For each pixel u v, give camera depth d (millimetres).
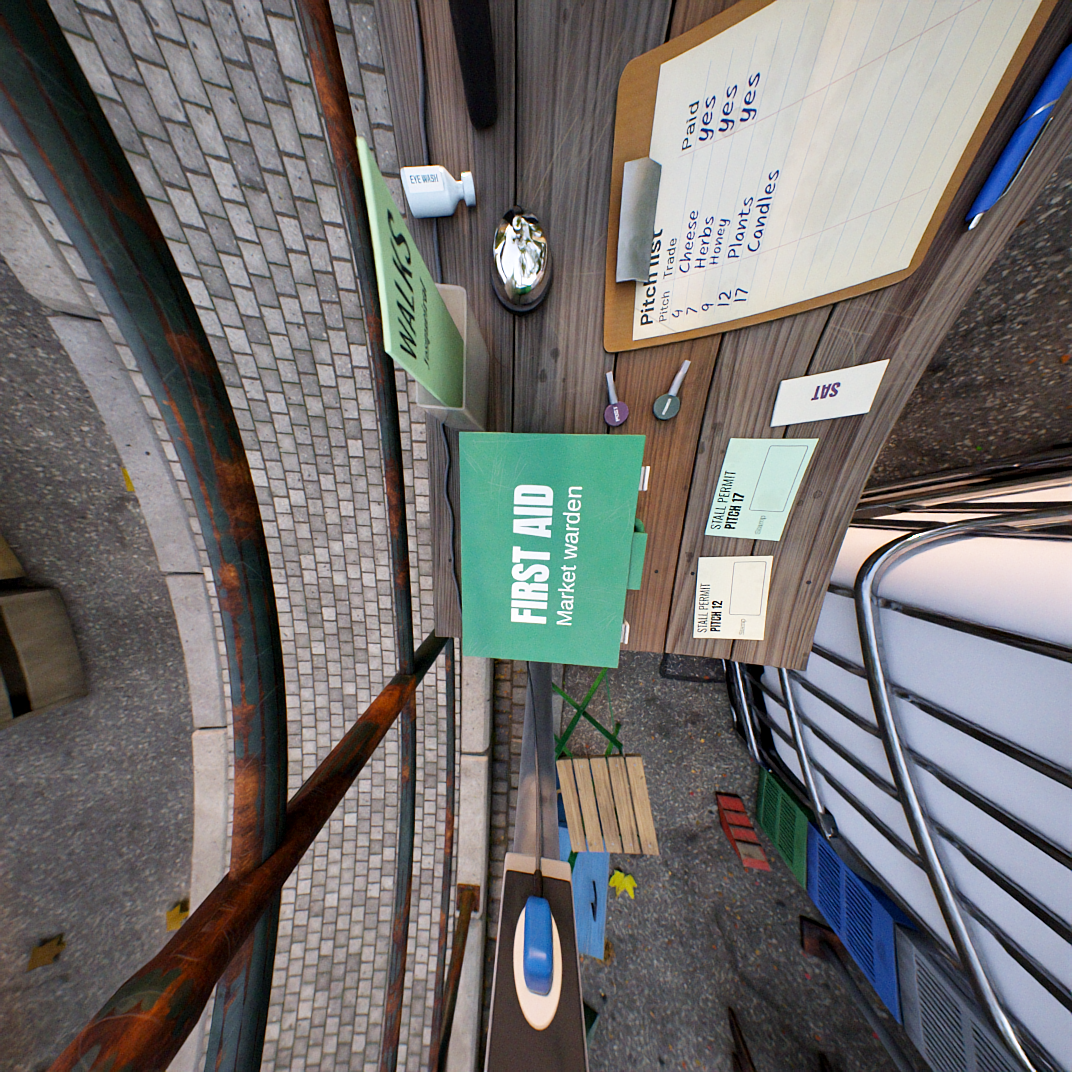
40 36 209
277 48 880
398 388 1002
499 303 365
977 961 758
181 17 892
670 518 404
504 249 315
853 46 315
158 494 1150
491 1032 281
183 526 1172
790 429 371
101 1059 264
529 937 297
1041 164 329
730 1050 1613
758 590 416
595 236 346
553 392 381
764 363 359
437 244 356
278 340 1004
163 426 1097
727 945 1528
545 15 326
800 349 355
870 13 313
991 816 614
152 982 279
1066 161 924
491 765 1469
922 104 319
